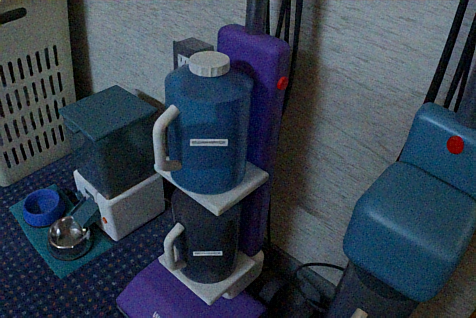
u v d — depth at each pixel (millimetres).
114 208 953
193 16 795
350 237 418
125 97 951
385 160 630
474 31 374
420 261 359
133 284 850
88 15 1096
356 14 552
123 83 1117
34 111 1116
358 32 564
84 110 899
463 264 596
